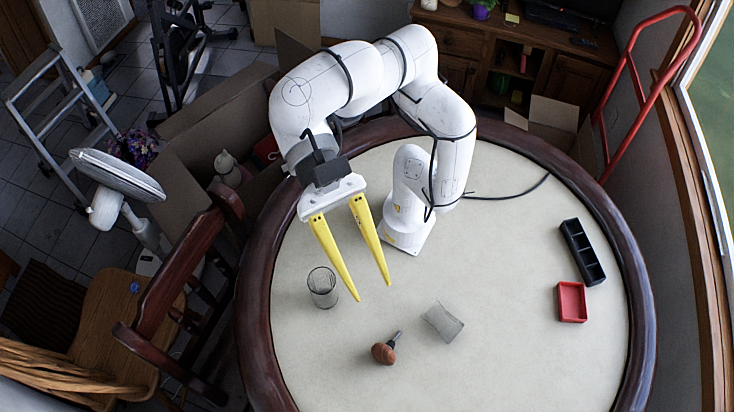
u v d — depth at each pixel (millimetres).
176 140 1703
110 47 2863
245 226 1097
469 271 992
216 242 1889
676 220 1144
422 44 574
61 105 1713
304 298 954
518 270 991
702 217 989
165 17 2043
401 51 556
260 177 1588
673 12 1031
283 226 1038
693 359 885
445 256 1015
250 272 949
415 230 968
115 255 1840
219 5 3157
